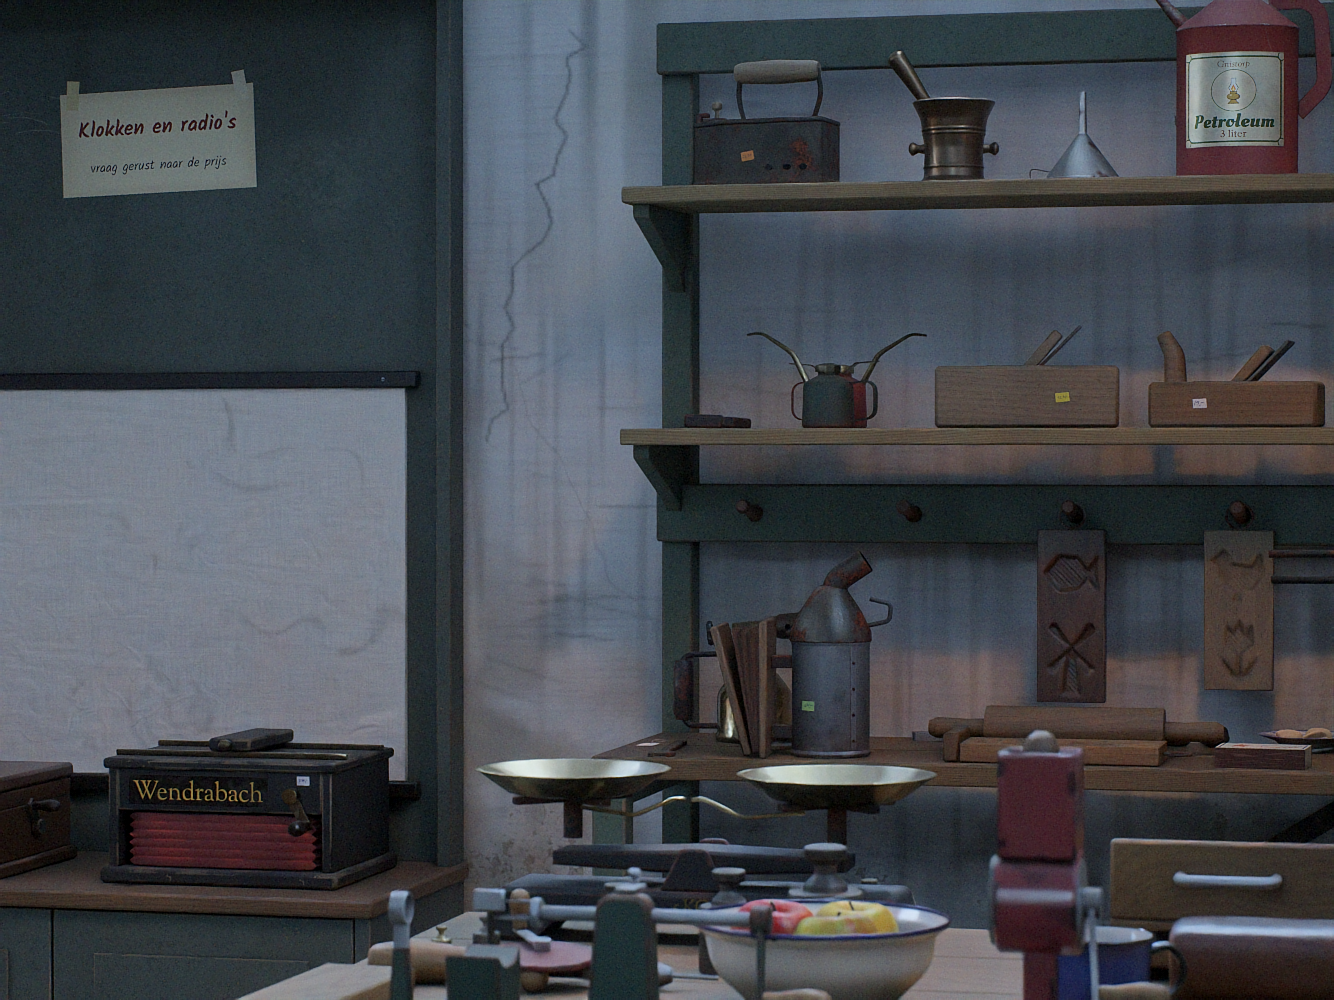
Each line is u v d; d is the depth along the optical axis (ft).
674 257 15.026
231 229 15.871
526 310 15.637
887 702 15.255
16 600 16.124
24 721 16.124
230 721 15.869
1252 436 13.902
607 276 15.540
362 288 15.719
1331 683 14.776
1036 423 14.349
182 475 15.908
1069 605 14.589
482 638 15.714
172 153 15.934
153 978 14.610
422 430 15.659
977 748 13.753
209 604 15.886
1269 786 13.389
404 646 15.656
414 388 15.665
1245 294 14.839
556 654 15.628
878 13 15.215
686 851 9.998
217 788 14.800
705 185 14.451
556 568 15.622
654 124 15.475
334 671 15.740
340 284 15.744
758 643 13.951
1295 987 8.824
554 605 15.627
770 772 10.220
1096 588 14.569
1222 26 14.045
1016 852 7.875
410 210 15.656
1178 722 14.112
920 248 15.186
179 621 15.924
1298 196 14.169
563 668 15.621
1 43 16.140
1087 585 14.569
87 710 16.044
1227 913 9.291
